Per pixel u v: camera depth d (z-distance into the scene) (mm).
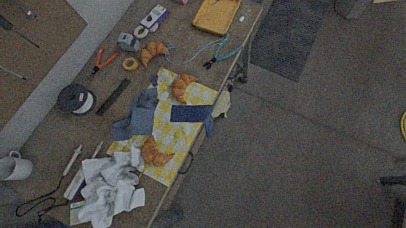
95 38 1109
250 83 1982
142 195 880
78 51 1051
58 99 972
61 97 974
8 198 1017
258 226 1596
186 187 1700
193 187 1698
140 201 874
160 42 1141
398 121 1827
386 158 1731
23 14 775
